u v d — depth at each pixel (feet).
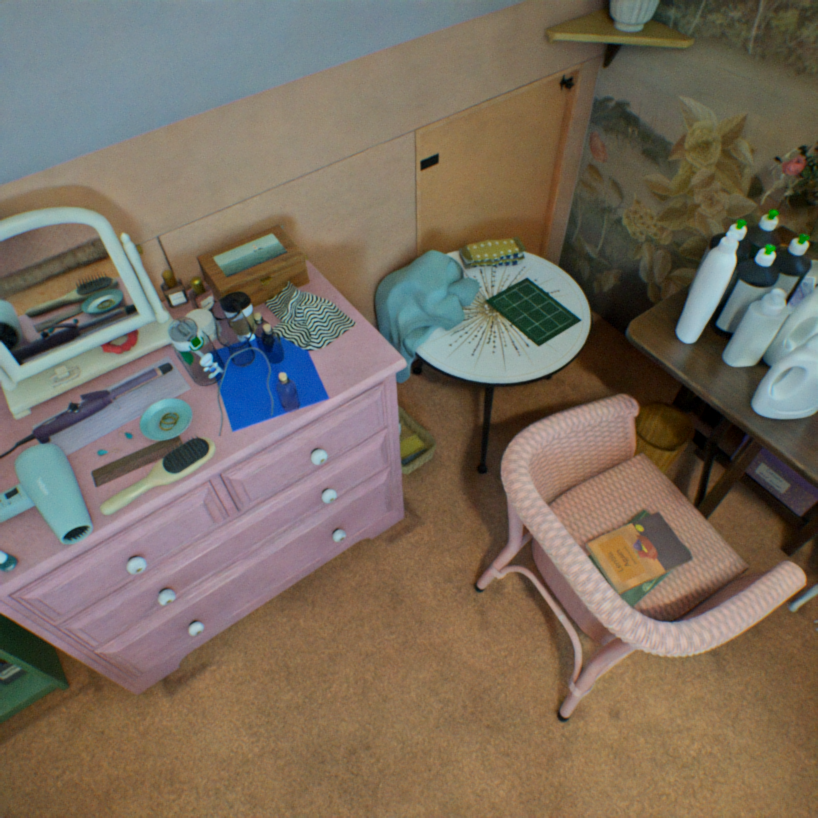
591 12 5.788
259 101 4.453
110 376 4.533
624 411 4.978
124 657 4.926
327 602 6.095
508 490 4.280
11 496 3.753
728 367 4.539
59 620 4.153
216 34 3.115
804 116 5.013
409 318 6.082
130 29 2.655
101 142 3.897
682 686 5.551
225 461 4.085
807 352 3.805
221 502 4.510
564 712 5.303
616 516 5.054
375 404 4.710
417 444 6.962
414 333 5.988
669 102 5.944
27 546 3.742
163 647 5.202
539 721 5.415
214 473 4.062
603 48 6.240
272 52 3.739
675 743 5.280
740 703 5.452
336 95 4.792
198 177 4.556
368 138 5.239
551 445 4.741
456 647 5.810
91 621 4.345
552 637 5.842
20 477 3.761
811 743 5.244
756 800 5.010
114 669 5.066
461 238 7.025
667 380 7.643
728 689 5.524
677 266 6.843
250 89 4.250
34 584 3.792
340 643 5.857
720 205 6.043
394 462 5.640
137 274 4.361
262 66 3.903
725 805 4.997
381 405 4.814
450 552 6.376
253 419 4.253
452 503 6.709
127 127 3.852
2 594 3.601
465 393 7.597
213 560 4.777
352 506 5.587
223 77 3.774
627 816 4.974
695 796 5.042
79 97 3.090
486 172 6.551
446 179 6.263
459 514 6.629
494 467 6.964
